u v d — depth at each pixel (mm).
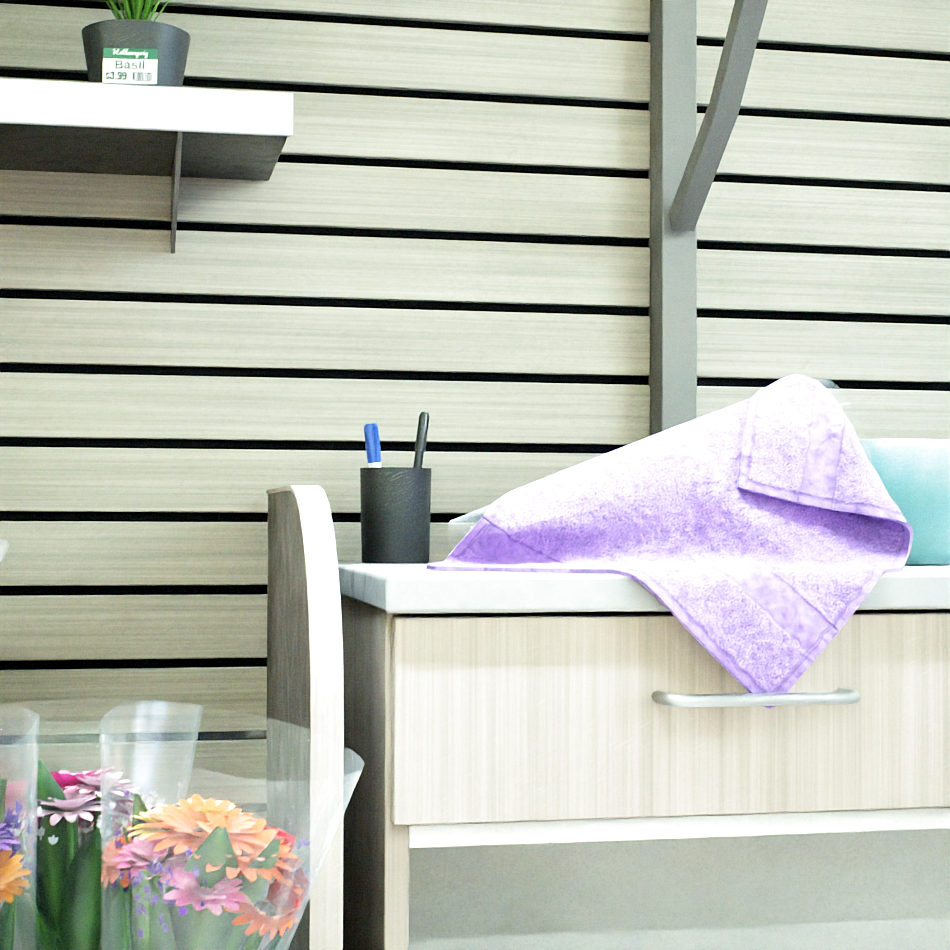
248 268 1799
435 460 1834
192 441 1795
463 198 1847
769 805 1411
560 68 1872
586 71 1878
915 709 1438
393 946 1368
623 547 1505
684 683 1398
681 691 1398
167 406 1779
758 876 1840
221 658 1796
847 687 1427
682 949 1821
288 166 1810
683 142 1856
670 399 1846
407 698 1353
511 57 1861
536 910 1790
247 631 1790
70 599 1755
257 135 1589
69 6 1780
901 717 1436
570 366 1866
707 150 1747
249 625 1791
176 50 1625
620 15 1887
